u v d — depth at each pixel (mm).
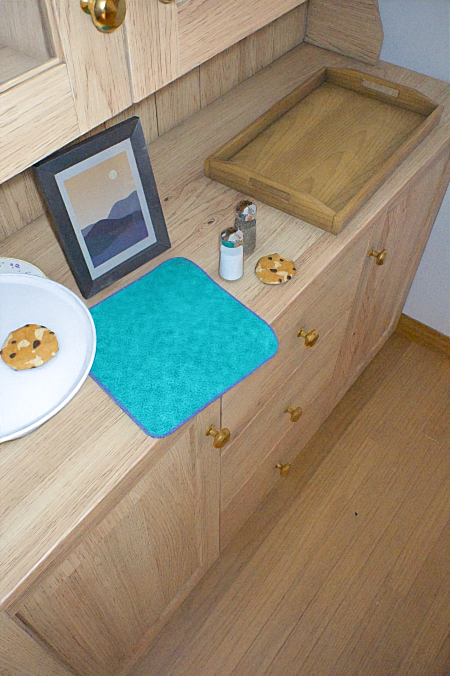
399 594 1415
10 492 685
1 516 667
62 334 701
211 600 1405
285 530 1512
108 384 775
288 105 1180
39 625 767
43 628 782
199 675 1307
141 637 1196
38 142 521
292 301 878
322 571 1448
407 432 1692
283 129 1145
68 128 541
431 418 1722
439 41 1292
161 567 1063
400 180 1059
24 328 695
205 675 1307
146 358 798
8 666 733
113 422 744
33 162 528
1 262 903
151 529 916
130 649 1173
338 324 1222
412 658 1329
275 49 1313
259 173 988
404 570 1450
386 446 1664
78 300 725
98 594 868
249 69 1271
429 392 1778
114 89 562
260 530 1512
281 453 1396
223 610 1391
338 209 993
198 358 800
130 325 838
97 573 823
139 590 1024
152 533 929
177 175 1066
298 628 1367
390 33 1348
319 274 917
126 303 865
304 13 1336
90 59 522
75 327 707
